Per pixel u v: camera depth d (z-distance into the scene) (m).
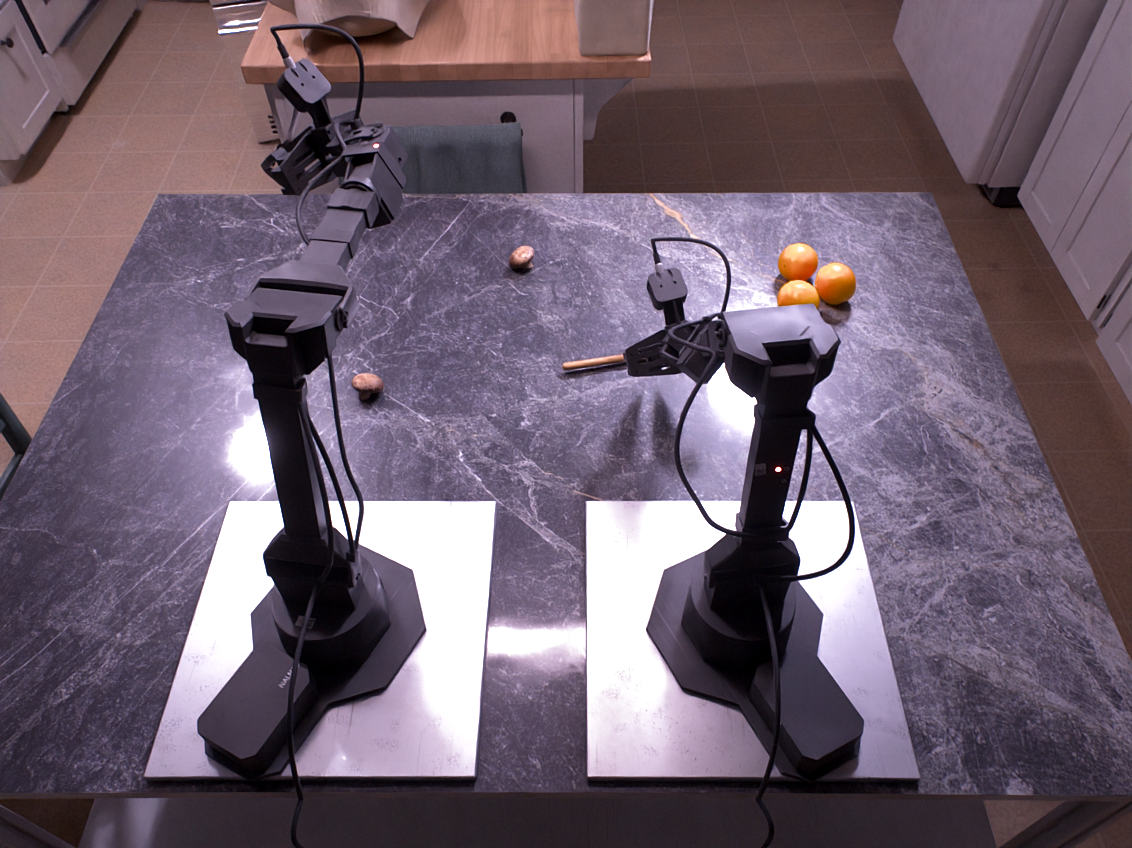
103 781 0.977
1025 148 2.595
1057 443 2.184
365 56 1.626
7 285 2.583
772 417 0.801
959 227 2.731
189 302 1.477
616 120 3.130
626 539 1.159
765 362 0.755
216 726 0.949
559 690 1.040
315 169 1.103
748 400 1.330
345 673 1.033
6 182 2.886
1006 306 2.501
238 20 2.684
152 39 3.521
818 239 1.573
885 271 1.517
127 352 1.402
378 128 1.046
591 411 1.318
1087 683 1.043
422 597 1.106
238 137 3.073
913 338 1.412
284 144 1.208
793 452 0.838
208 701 1.022
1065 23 2.306
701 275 1.513
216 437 1.290
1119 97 2.166
